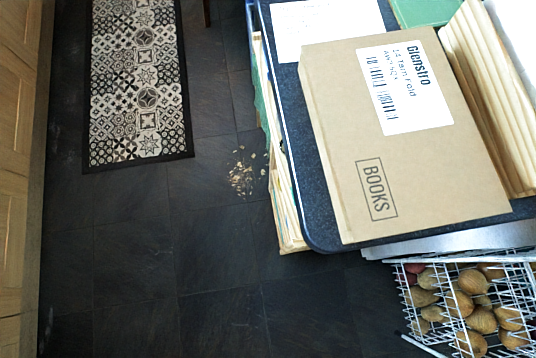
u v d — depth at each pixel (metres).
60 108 1.405
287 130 0.361
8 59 1.130
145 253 1.199
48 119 1.389
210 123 1.362
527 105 0.288
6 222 1.010
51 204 1.268
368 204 0.287
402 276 1.031
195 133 1.349
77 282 1.172
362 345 1.084
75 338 1.112
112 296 1.154
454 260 0.683
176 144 1.333
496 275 0.775
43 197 1.278
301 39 0.399
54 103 1.414
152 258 1.193
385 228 0.280
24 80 1.201
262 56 0.797
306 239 0.336
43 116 1.360
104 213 1.251
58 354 1.097
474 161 0.297
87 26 1.542
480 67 0.336
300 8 0.415
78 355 1.095
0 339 0.906
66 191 1.283
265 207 1.243
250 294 1.145
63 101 1.416
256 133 1.342
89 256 1.200
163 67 1.454
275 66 0.388
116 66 1.464
